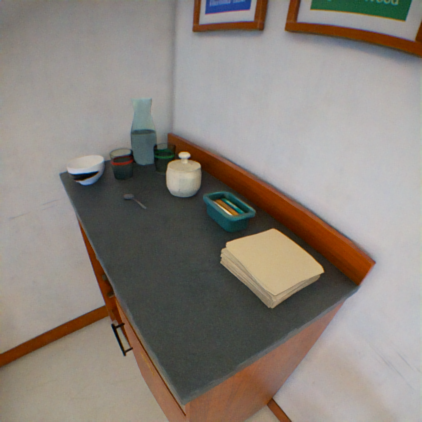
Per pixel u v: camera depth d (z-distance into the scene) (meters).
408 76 0.279
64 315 1.306
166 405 0.827
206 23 0.509
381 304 0.549
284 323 0.462
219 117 0.699
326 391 0.852
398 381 0.579
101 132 0.789
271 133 0.584
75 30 0.474
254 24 0.409
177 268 0.519
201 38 0.567
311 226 0.588
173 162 0.652
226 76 0.588
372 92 0.345
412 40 0.227
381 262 0.507
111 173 0.784
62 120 0.674
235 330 0.442
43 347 1.338
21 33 0.396
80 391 1.220
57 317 1.282
